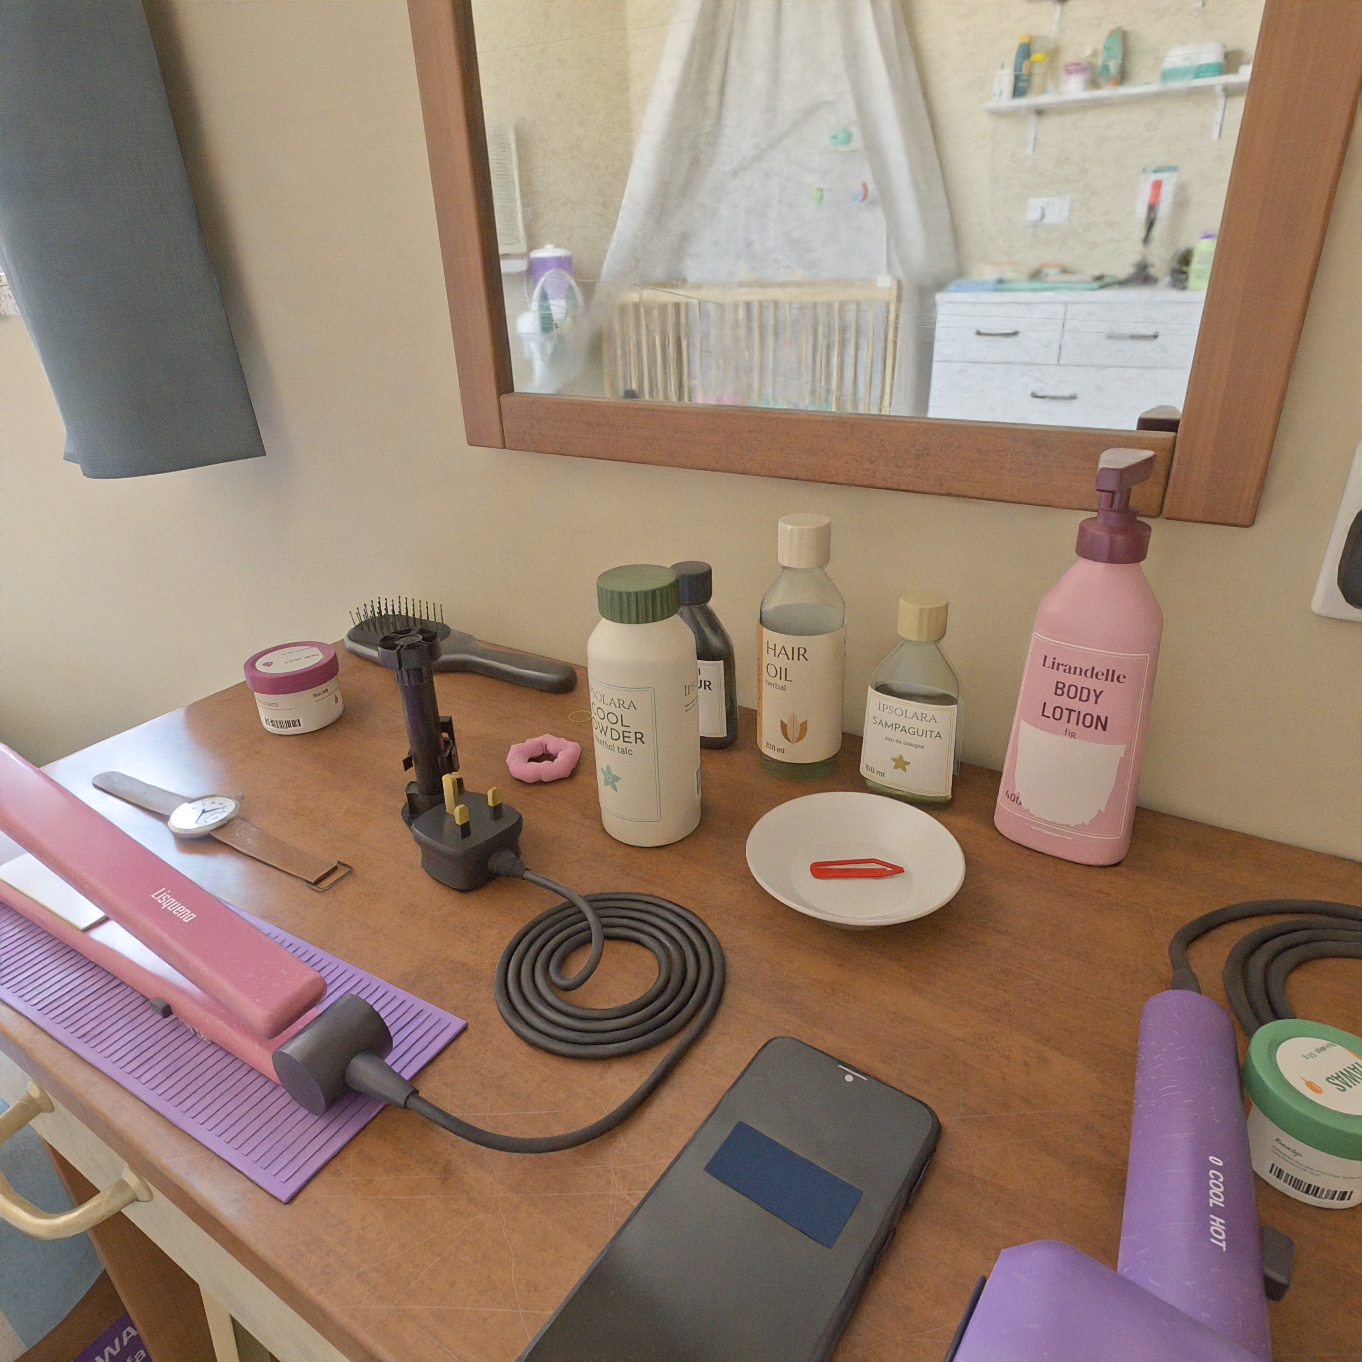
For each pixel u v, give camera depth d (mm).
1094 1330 200
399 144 644
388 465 783
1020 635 536
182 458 784
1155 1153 278
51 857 406
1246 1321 229
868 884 459
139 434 759
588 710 660
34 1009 411
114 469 764
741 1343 268
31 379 1067
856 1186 311
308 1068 337
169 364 759
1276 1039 321
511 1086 365
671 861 495
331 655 647
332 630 928
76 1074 379
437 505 769
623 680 460
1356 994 392
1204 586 472
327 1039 347
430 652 495
